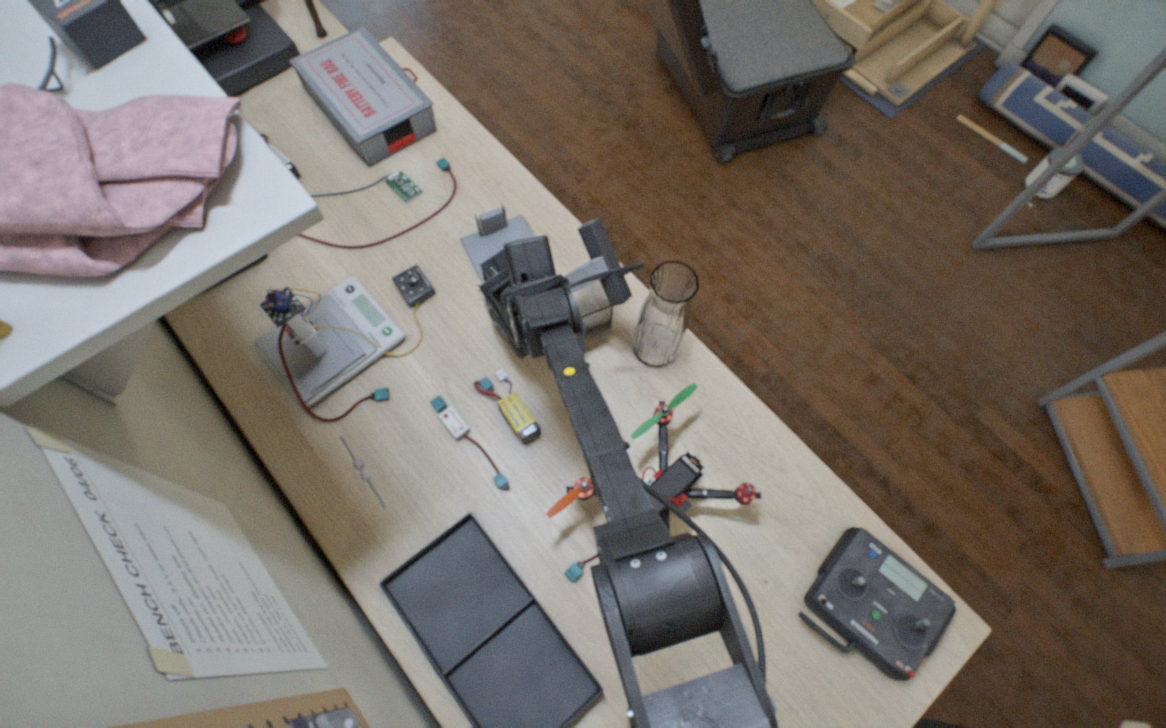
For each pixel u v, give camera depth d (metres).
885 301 1.985
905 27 2.425
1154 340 1.489
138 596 0.422
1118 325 1.979
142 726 0.302
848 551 0.885
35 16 0.555
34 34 0.547
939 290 2.008
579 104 2.273
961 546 1.688
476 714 0.822
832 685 0.853
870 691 0.852
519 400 0.967
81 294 0.448
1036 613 1.626
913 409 1.842
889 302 1.984
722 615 0.426
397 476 0.947
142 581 0.439
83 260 0.436
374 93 1.161
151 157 0.457
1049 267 2.058
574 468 0.961
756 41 1.998
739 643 0.401
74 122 0.451
